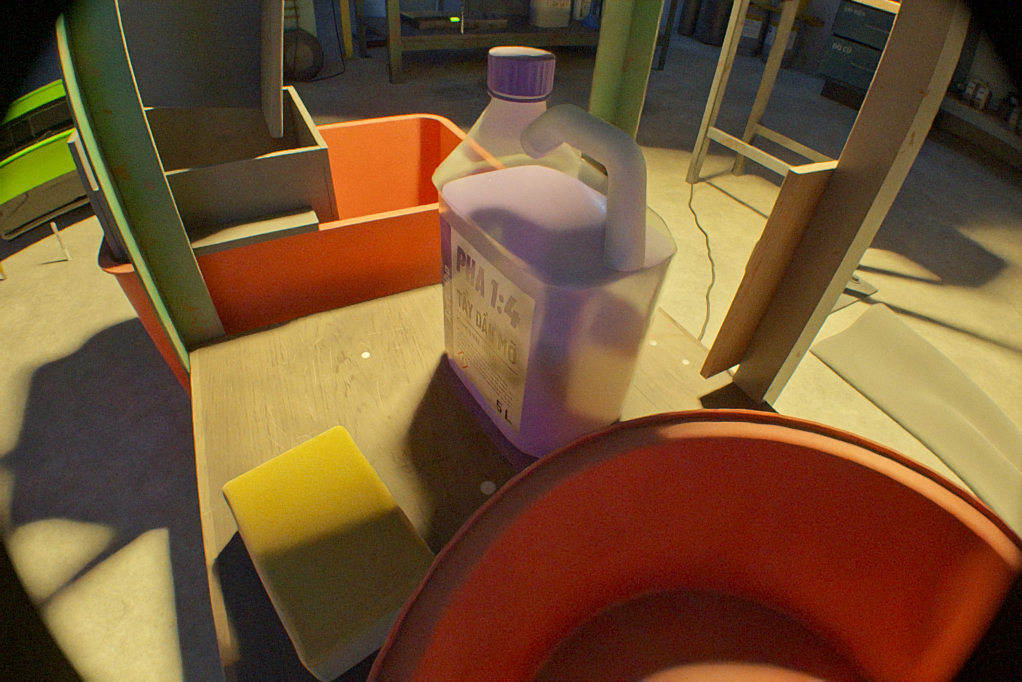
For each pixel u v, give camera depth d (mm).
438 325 547
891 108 306
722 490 307
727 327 438
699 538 323
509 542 239
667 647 311
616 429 282
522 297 324
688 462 294
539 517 253
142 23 425
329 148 764
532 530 252
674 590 341
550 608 290
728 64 1135
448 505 384
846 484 287
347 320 542
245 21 476
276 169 481
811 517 302
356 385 471
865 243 377
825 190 369
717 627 321
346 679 285
